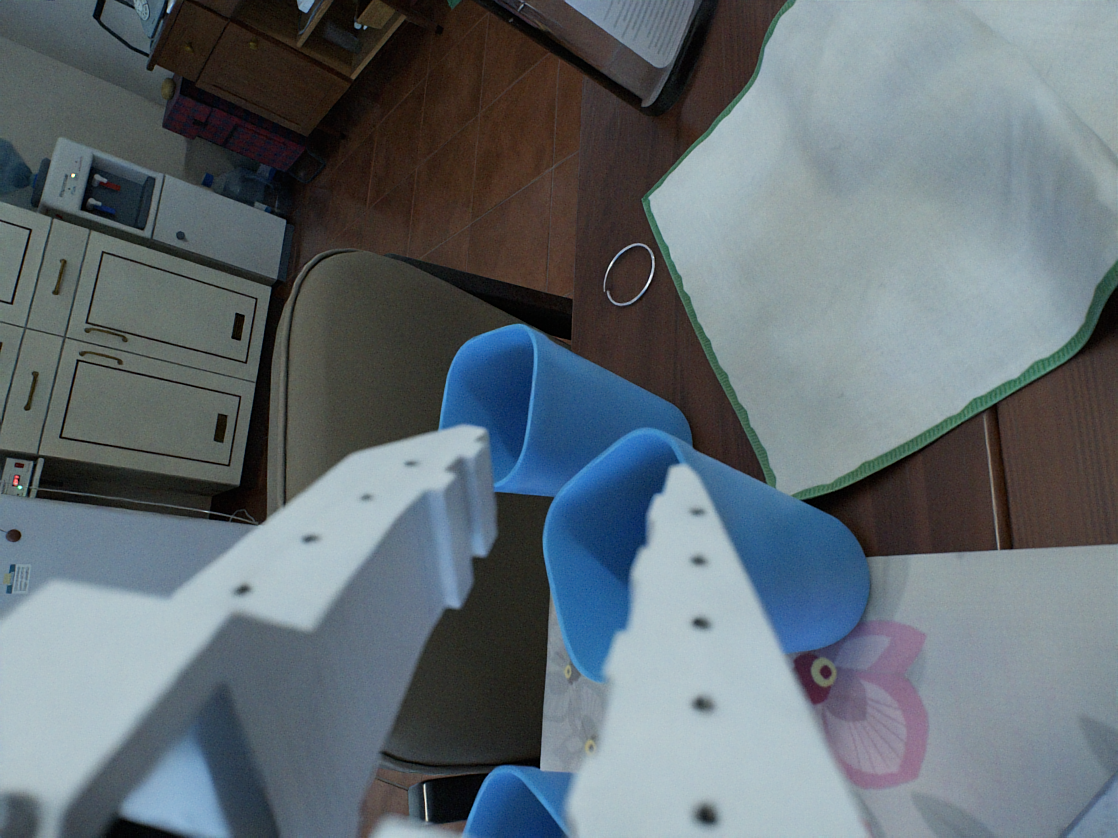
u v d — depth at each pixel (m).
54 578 2.393
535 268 1.854
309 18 2.589
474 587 0.504
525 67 2.106
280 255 3.446
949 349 0.254
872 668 0.252
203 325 3.098
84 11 3.017
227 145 3.238
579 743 0.346
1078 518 0.217
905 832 0.234
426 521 0.092
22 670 0.050
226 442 3.076
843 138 0.292
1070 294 0.222
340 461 0.482
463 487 0.102
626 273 0.397
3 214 2.706
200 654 0.051
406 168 2.623
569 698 0.357
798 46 0.315
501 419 0.330
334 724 0.071
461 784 0.471
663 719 0.057
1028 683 0.216
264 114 3.022
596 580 0.245
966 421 0.247
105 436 2.796
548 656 0.376
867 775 0.247
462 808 0.464
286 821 0.063
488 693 0.479
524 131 2.036
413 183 2.547
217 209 3.292
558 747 0.356
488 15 2.370
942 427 0.251
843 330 0.283
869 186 0.290
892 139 0.281
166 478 2.990
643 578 0.074
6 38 3.177
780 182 0.327
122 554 2.528
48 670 0.050
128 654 0.051
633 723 0.057
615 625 0.238
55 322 2.754
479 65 2.340
